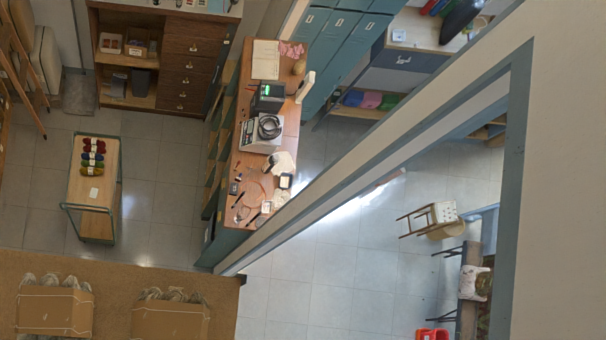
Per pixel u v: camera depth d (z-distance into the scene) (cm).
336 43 197.8
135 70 235.3
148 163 271.7
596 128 46.2
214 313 67.8
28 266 68.2
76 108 265.2
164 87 240.1
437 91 73.2
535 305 50.8
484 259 242.9
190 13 183.7
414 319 267.1
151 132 272.6
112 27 226.1
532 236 52.2
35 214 270.3
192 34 197.4
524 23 57.1
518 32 57.9
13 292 68.0
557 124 50.7
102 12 219.2
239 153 180.2
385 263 268.7
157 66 225.1
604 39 46.5
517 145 55.8
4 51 195.7
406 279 268.2
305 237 269.5
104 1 183.2
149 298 58.3
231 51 236.8
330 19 184.6
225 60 212.1
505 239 55.9
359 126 272.7
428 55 196.6
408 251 269.0
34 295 57.4
